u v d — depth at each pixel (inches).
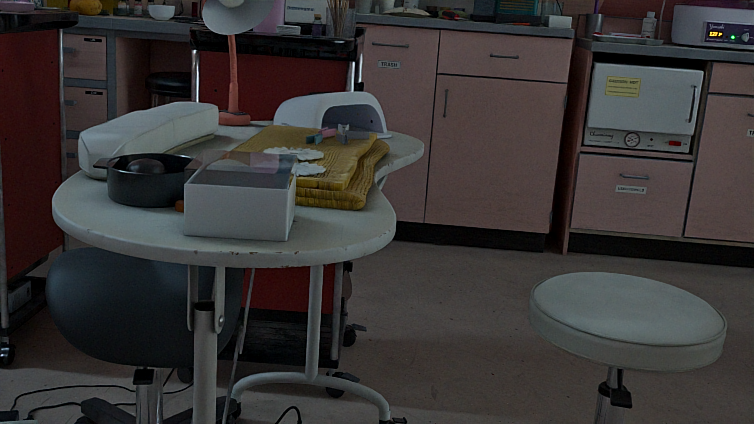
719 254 132.45
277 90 74.09
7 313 81.87
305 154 49.97
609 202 128.96
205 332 39.28
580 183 128.55
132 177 40.52
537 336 99.17
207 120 58.57
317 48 68.69
